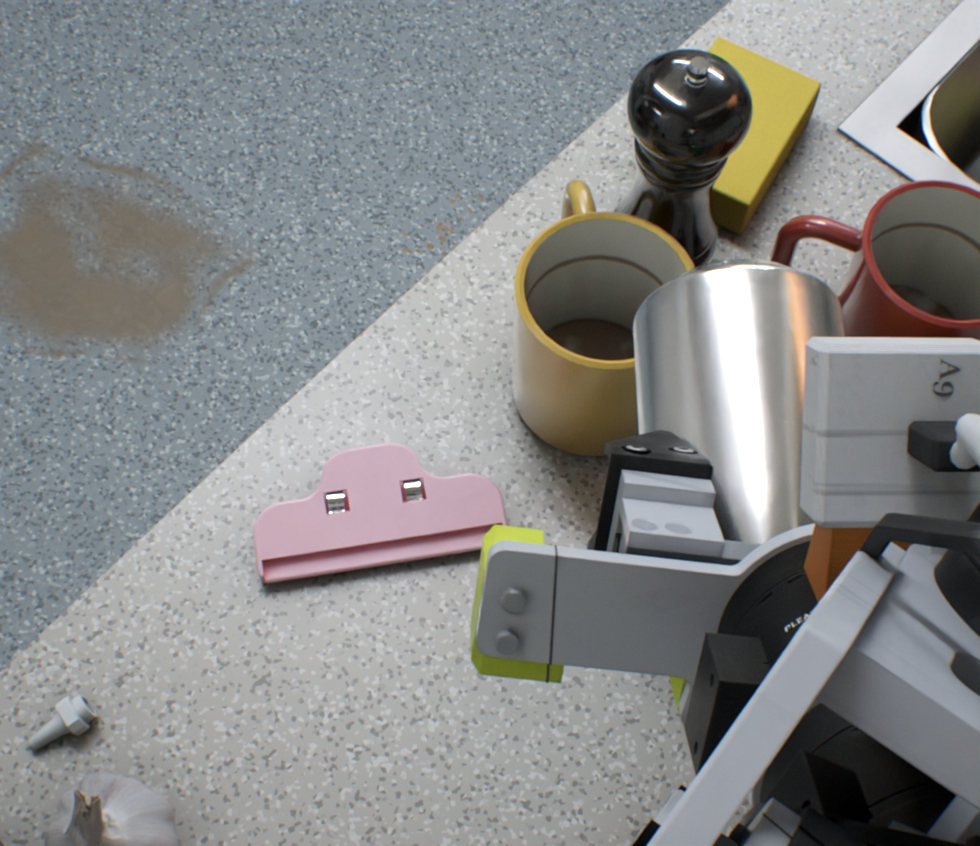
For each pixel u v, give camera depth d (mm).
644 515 364
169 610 684
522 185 1885
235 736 660
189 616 683
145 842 596
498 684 674
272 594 689
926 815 246
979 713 218
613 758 661
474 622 366
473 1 2018
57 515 1673
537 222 782
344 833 642
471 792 652
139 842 595
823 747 280
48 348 1766
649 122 639
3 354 1761
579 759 660
